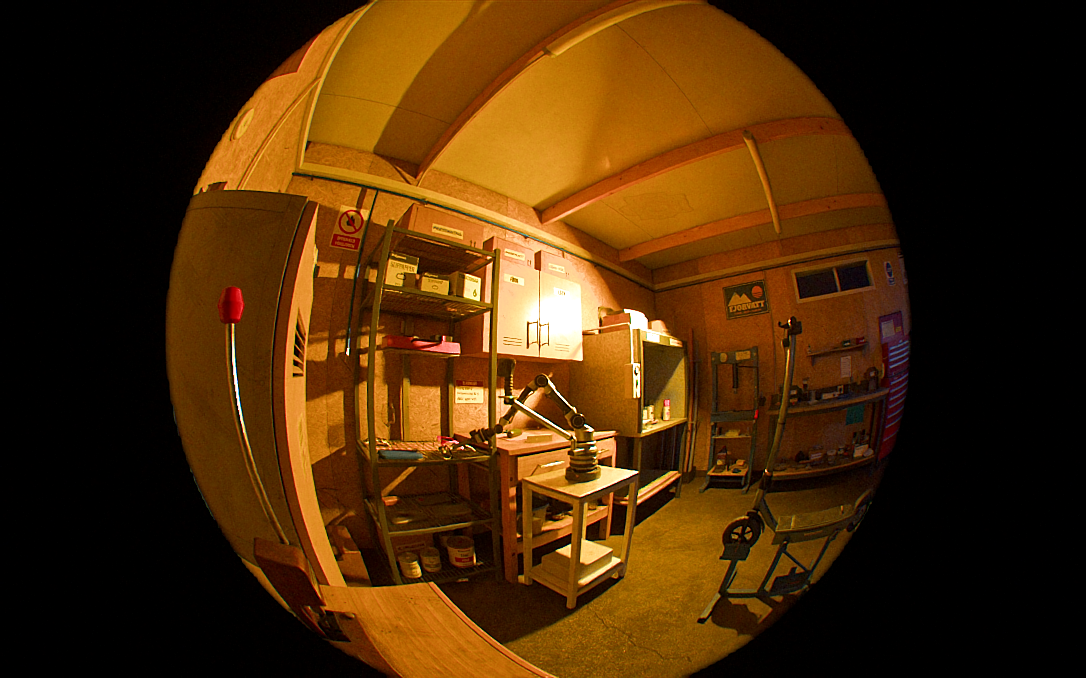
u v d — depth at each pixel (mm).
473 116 1284
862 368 1510
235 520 130
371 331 1119
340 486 1270
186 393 119
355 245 1530
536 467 1504
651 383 3021
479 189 2203
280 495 224
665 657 424
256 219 238
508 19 696
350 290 1502
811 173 1259
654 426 2299
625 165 1909
